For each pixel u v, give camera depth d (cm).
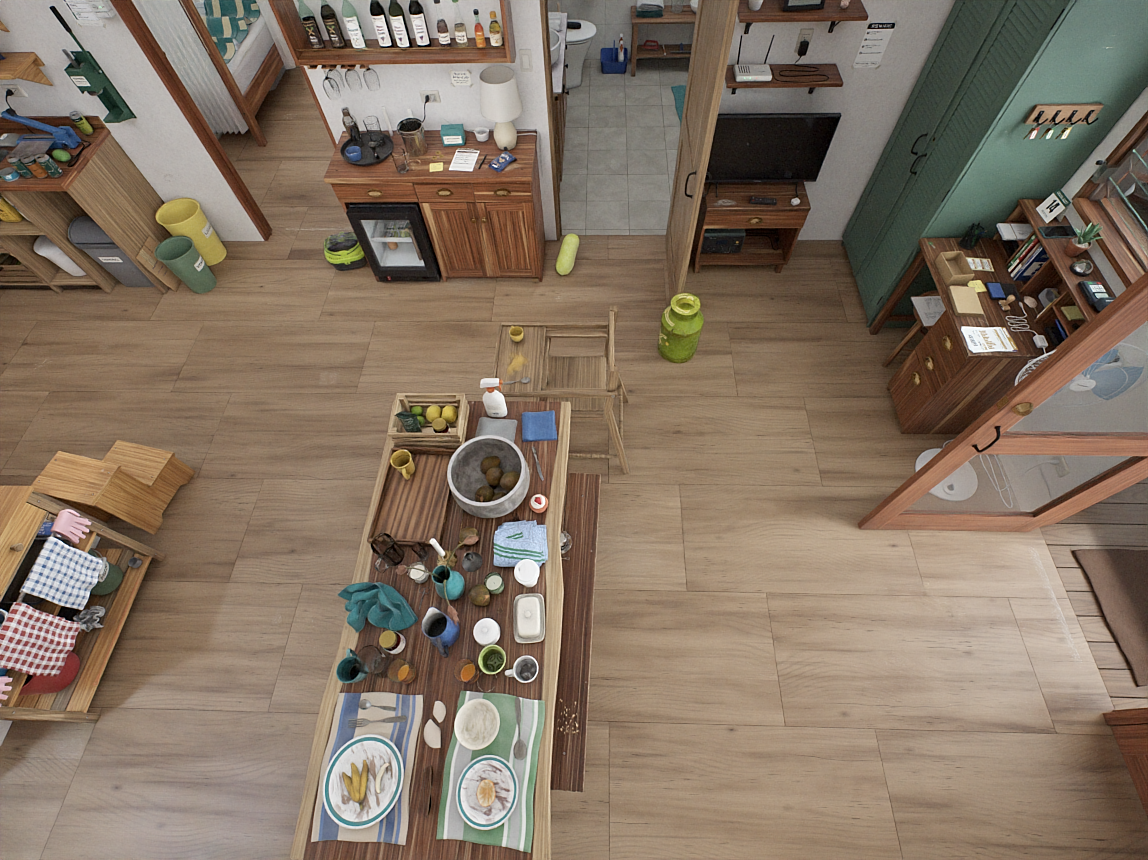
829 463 316.6
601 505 306.9
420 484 232.3
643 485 312.4
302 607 282.6
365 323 378.5
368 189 330.0
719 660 265.2
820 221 395.1
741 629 272.1
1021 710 251.5
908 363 314.2
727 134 319.8
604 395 254.1
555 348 363.6
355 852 170.5
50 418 345.2
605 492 310.8
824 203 382.2
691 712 254.3
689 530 298.4
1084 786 236.5
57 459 277.0
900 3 280.3
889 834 229.8
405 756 182.8
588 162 462.5
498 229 353.9
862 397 338.7
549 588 209.9
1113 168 249.3
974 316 271.4
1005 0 238.9
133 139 354.4
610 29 522.3
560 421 247.2
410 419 228.1
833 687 258.1
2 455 332.5
